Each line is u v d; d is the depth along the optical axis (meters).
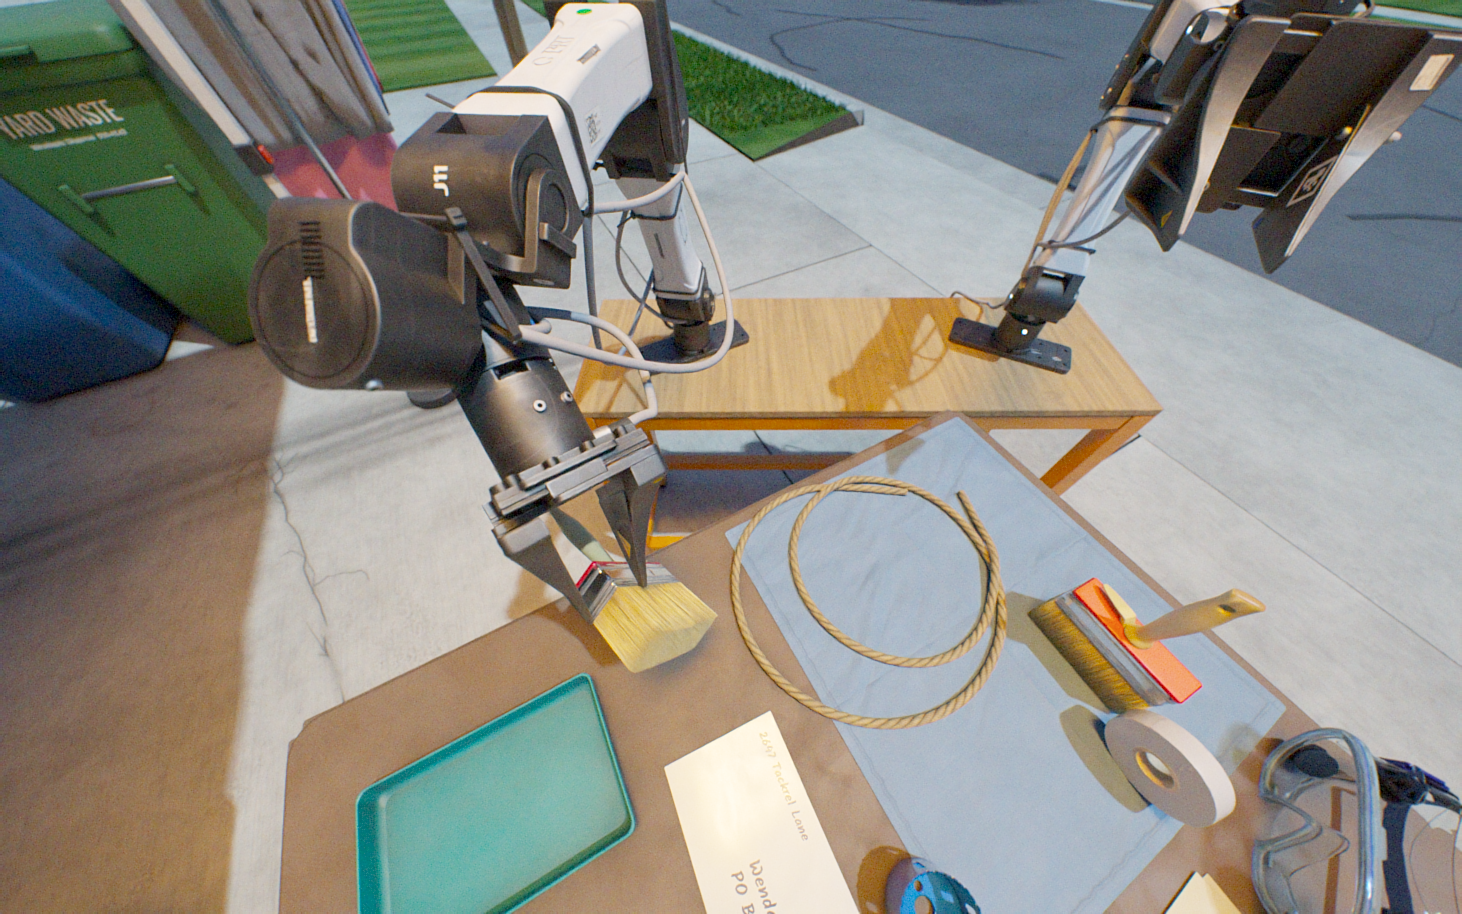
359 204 0.145
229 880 0.818
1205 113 0.256
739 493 1.356
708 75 4.109
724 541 0.488
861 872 0.322
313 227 0.144
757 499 1.342
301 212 0.145
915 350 0.748
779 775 0.357
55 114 1.152
